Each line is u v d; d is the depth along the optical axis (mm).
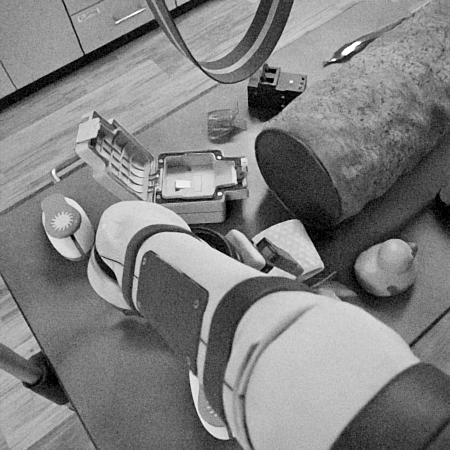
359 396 110
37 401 1389
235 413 134
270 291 154
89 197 830
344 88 656
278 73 877
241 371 134
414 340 660
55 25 1898
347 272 721
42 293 735
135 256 250
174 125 909
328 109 644
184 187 774
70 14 1908
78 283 741
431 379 110
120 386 651
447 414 101
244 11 2333
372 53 719
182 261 209
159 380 652
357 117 636
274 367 120
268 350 124
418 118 665
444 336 1413
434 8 758
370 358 116
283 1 502
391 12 1051
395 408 105
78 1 1894
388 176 676
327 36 1021
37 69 1973
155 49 2221
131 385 651
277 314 139
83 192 836
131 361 669
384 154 652
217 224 782
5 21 1765
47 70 2005
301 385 115
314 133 624
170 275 206
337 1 2328
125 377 657
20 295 736
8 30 1794
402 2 2290
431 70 677
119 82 2114
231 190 742
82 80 2137
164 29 457
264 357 123
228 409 139
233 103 931
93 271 294
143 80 2110
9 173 1869
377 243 744
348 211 656
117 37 2118
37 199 835
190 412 627
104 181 677
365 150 628
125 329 695
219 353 154
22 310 722
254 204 799
